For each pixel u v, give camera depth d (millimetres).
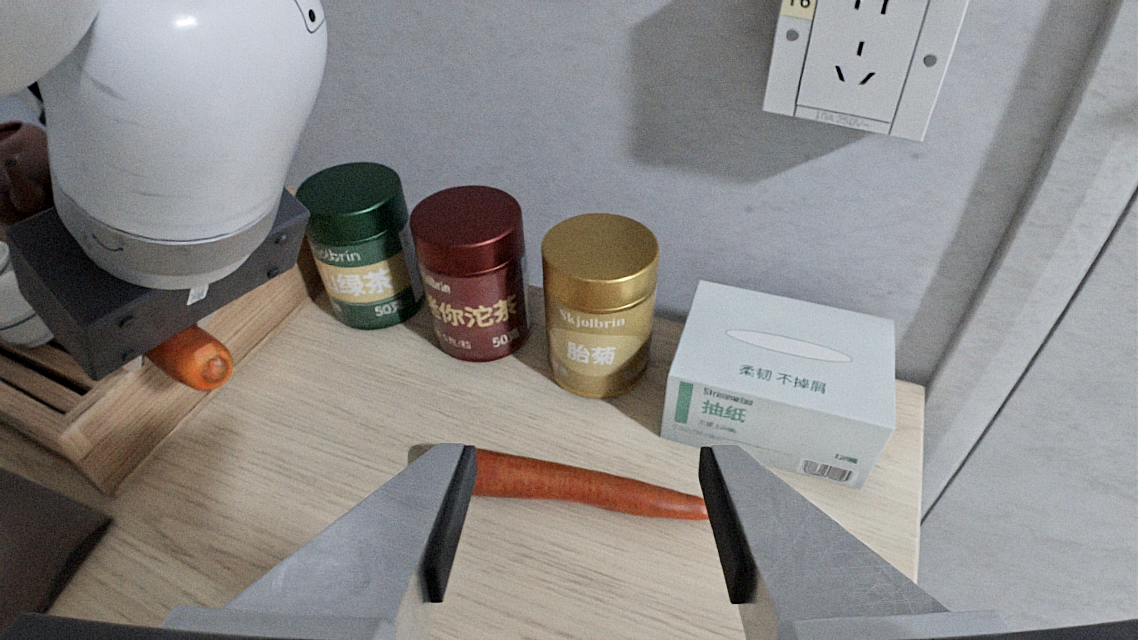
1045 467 477
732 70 368
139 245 192
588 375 424
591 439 416
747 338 396
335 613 74
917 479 395
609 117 418
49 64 107
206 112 156
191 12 141
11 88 104
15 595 314
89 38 135
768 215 423
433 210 418
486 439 415
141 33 136
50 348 391
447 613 333
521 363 465
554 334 416
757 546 88
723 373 375
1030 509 512
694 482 393
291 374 455
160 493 381
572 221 410
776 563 84
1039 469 481
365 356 468
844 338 397
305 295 503
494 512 377
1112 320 379
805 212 412
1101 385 412
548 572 351
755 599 85
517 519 374
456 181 502
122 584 336
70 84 145
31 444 396
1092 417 431
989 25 302
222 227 200
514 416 429
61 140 163
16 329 366
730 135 396
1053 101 312
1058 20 287
